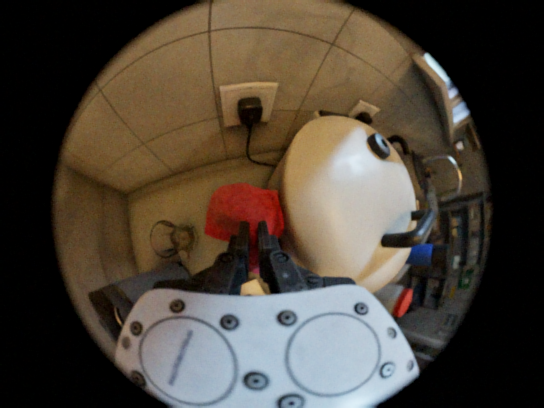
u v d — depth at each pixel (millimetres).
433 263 180
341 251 98
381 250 100
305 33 53
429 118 164
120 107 55
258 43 68
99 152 77
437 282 867
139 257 236
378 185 105
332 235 99
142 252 241
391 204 104
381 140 111
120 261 171
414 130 277
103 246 124
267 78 128
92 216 102
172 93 96
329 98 181
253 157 338
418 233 65
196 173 304
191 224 284
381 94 148
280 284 53
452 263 572
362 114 208
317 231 103
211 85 114
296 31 51
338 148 109
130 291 81
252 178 328
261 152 342
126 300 64
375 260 98
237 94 138
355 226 98
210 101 141
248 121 176
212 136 221
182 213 283
